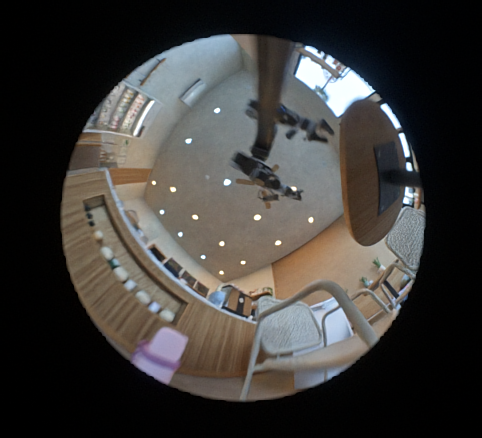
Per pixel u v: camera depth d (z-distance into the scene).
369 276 0.655
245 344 0.678
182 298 0.724
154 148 1.964
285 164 2.073
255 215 2.665
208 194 2.643
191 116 1.787
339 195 2.027
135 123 0.740
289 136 0.350
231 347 0.562
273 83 0.072
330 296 1.061
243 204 2.608
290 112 0.236
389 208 0.112
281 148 1.940
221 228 2.980
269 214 2.601
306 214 2.431
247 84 1.233
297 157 1.950
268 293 2.055
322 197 2.178
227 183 2.452
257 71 0.052
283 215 2.551
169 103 1.062
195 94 1.192
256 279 3.042
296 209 2.433
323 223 2.428
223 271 3.773
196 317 0.669
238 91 1.378
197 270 3.573
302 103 1.225
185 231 3.286
